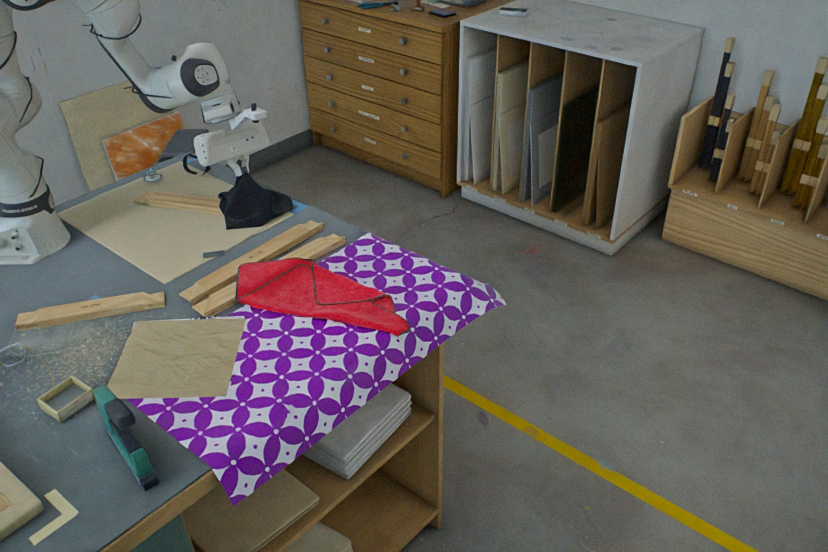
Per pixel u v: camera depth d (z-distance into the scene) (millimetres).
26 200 1653
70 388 1339
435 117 3529
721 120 3221
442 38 3297
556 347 2809
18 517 1100
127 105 3290
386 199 3765
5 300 1582
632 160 3063
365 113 3842
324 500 1659
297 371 1387
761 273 3175
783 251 3064
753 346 2800
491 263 3280
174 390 1345
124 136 3296
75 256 1722
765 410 2524
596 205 3329
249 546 1538
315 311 1518
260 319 1519
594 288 3119
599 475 2304
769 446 2391
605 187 3261
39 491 1162
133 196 1955
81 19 3019
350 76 3792
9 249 1702
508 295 3084
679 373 2683
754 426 2464
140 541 1131
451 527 2154
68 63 3047
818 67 2838
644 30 3116
